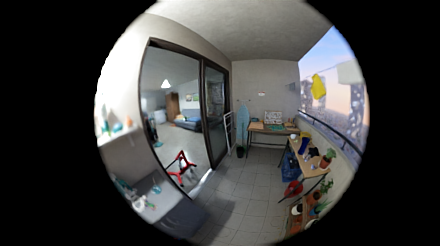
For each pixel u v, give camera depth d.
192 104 4.119
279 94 1.726
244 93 2.030
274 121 1.771
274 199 0.666
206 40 0.876
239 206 0.658
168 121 4.891
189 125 3.310
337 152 0.250
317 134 0.732
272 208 0.511
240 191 0.945
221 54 1.375
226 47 1.178
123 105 0.190
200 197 0.777
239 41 0.980
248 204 0.679
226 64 1.642
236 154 1.967
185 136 2.889
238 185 1.073
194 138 2.779
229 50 1.300
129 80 0.201
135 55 0.160
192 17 0.327
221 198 0.809
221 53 1.369
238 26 0.602
